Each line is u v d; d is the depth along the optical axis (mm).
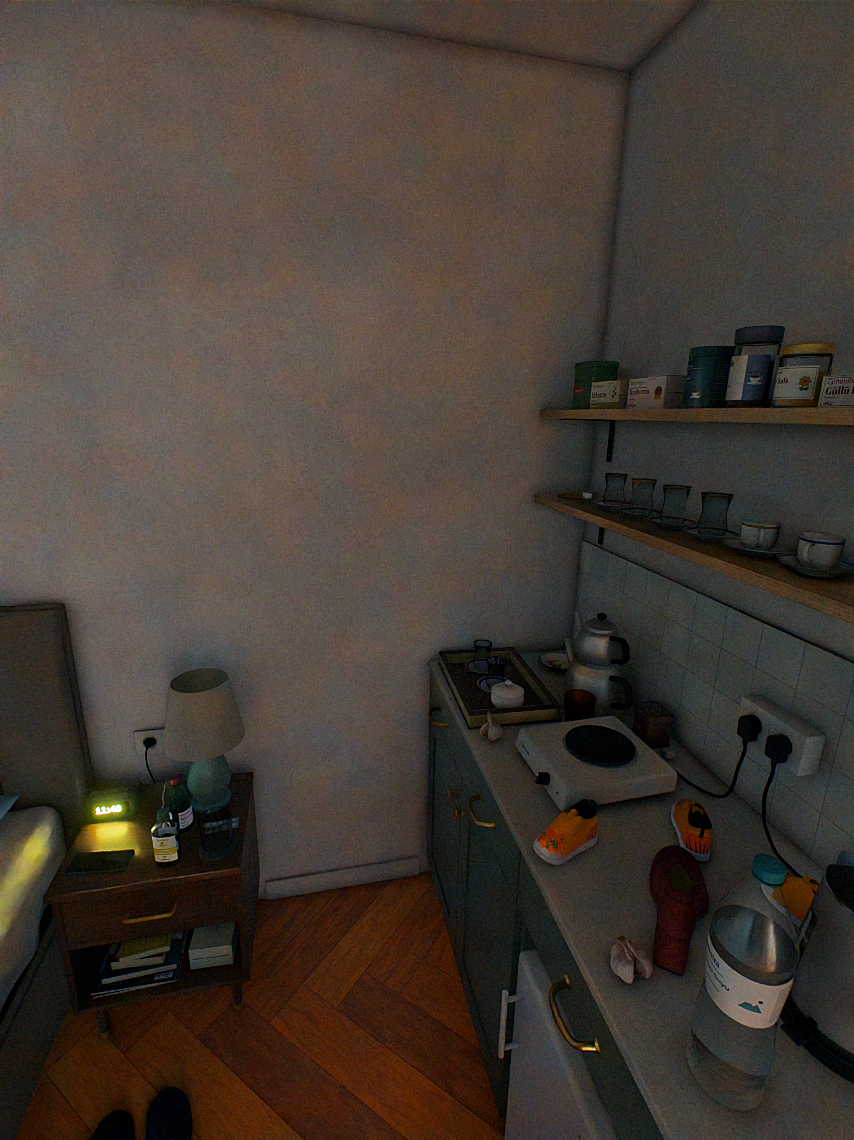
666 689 1434
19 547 1476
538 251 1574
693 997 781
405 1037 1520
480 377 1632
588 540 1825
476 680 1690
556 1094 942
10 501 1443
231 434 1520
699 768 1294
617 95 1512
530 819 1120
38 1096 1374
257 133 1353
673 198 1349
